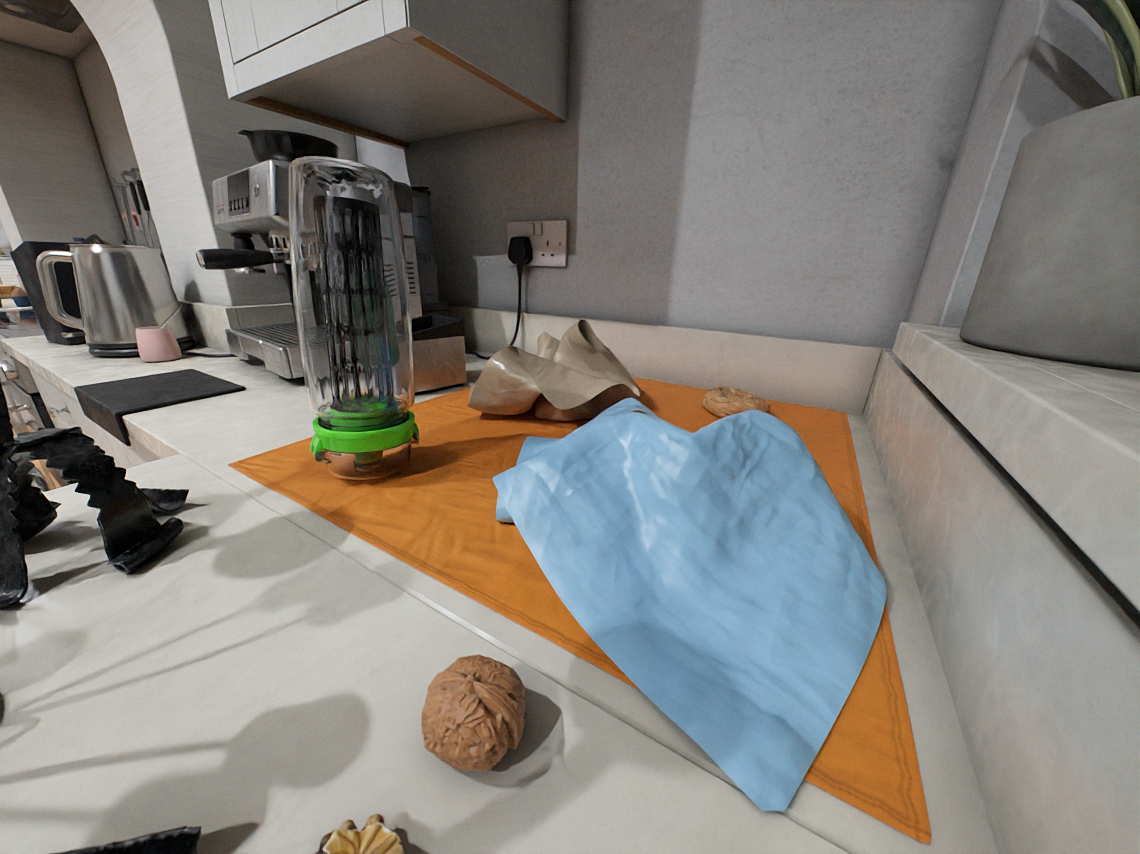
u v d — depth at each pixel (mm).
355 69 573
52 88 1702
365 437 347
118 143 1727
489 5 529
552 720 184
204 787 155
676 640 221
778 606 237
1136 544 107
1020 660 156
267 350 664
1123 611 123
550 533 265
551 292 848
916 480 319
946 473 267
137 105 814
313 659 208
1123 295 222
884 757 171
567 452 301
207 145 768
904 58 493
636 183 698
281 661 206
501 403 515
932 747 176
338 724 179
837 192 565
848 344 603
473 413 561
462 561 280
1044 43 332
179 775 158
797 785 159
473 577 266
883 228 551
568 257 804
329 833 136
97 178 1869
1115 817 105
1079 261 234
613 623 226
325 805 151
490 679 169
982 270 300
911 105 502
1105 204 222
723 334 680
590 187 741
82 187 1835
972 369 238
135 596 242
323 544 294
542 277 848
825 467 434
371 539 300
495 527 318
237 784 156
